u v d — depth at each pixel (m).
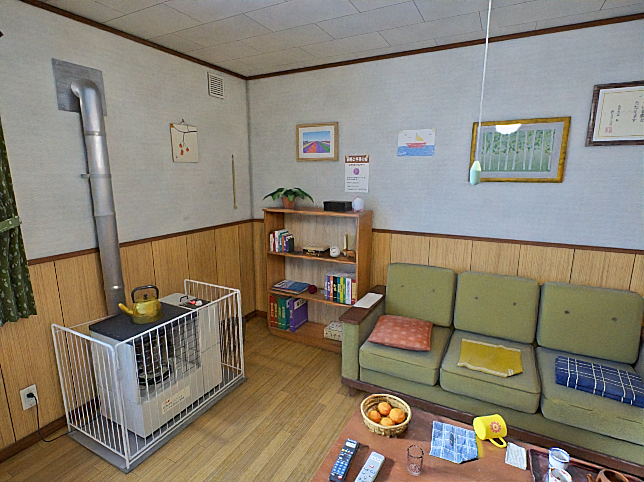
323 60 2.807
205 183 2.977
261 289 3.691
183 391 2.201
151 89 2.455
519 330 2.249
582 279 2.332
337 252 2.928
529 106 2.301
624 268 2.216
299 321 3.283
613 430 1.651
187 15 2.000
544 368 2.014
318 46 2.494
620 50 2.045
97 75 2.124
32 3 1.805
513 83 2.320
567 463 1.259
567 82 2.186
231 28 2.181
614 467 1.710
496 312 2.314
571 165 2.251
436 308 2.496
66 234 2.058
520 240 2.455
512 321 2.268
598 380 1.783
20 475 1.795
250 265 3.625
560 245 2.348
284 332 3.227
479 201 2.545
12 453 1.909
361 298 2.627
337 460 1.332
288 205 2.982
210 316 2.352
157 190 2.571
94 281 2.227
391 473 1.297
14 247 1.742
